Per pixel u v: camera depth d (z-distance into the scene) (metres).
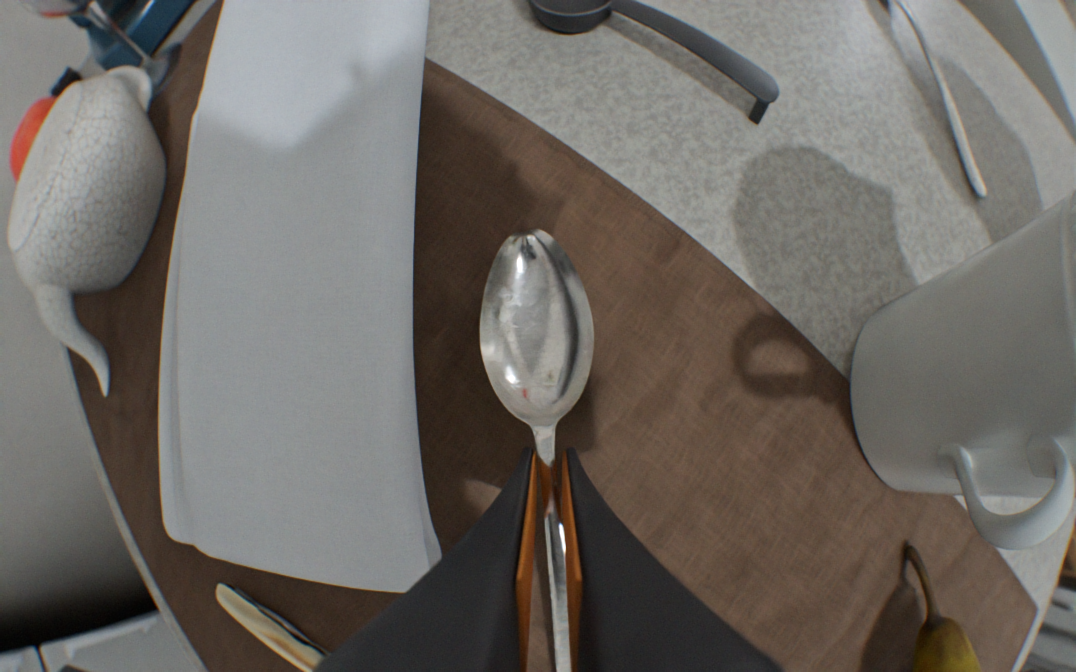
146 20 0.207
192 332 0.117
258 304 0.122
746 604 0.130
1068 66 0.292
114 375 0.177
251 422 0.122
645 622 0.050
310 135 0.121
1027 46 0.338
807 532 0.132
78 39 0.260
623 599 0.056
